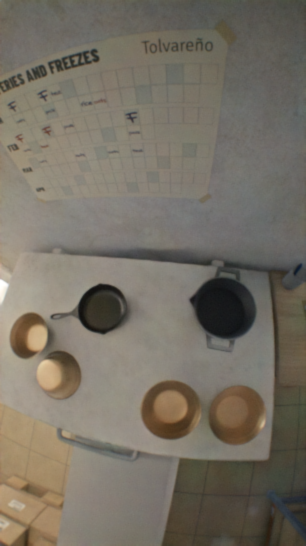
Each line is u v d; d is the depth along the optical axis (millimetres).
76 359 569
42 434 1127
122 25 171
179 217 562
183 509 825
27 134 353
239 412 449
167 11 149
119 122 325
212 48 185
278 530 592
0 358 587
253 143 313
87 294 639
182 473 948
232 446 410
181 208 527
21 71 227
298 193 385
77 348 584
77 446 464
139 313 616
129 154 393
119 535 355
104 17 161
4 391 533
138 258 829
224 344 542
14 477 940
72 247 825
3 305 682
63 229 706
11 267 1197
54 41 189
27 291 698
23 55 203
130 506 405
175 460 480
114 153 394
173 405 483
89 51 206
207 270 655
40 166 440
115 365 551
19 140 367
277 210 452
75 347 586
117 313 620
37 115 312
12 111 299
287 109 235
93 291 648
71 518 369
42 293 686
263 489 810
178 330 579
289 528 546
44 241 809
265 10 123
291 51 156
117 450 487
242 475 884
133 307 627
